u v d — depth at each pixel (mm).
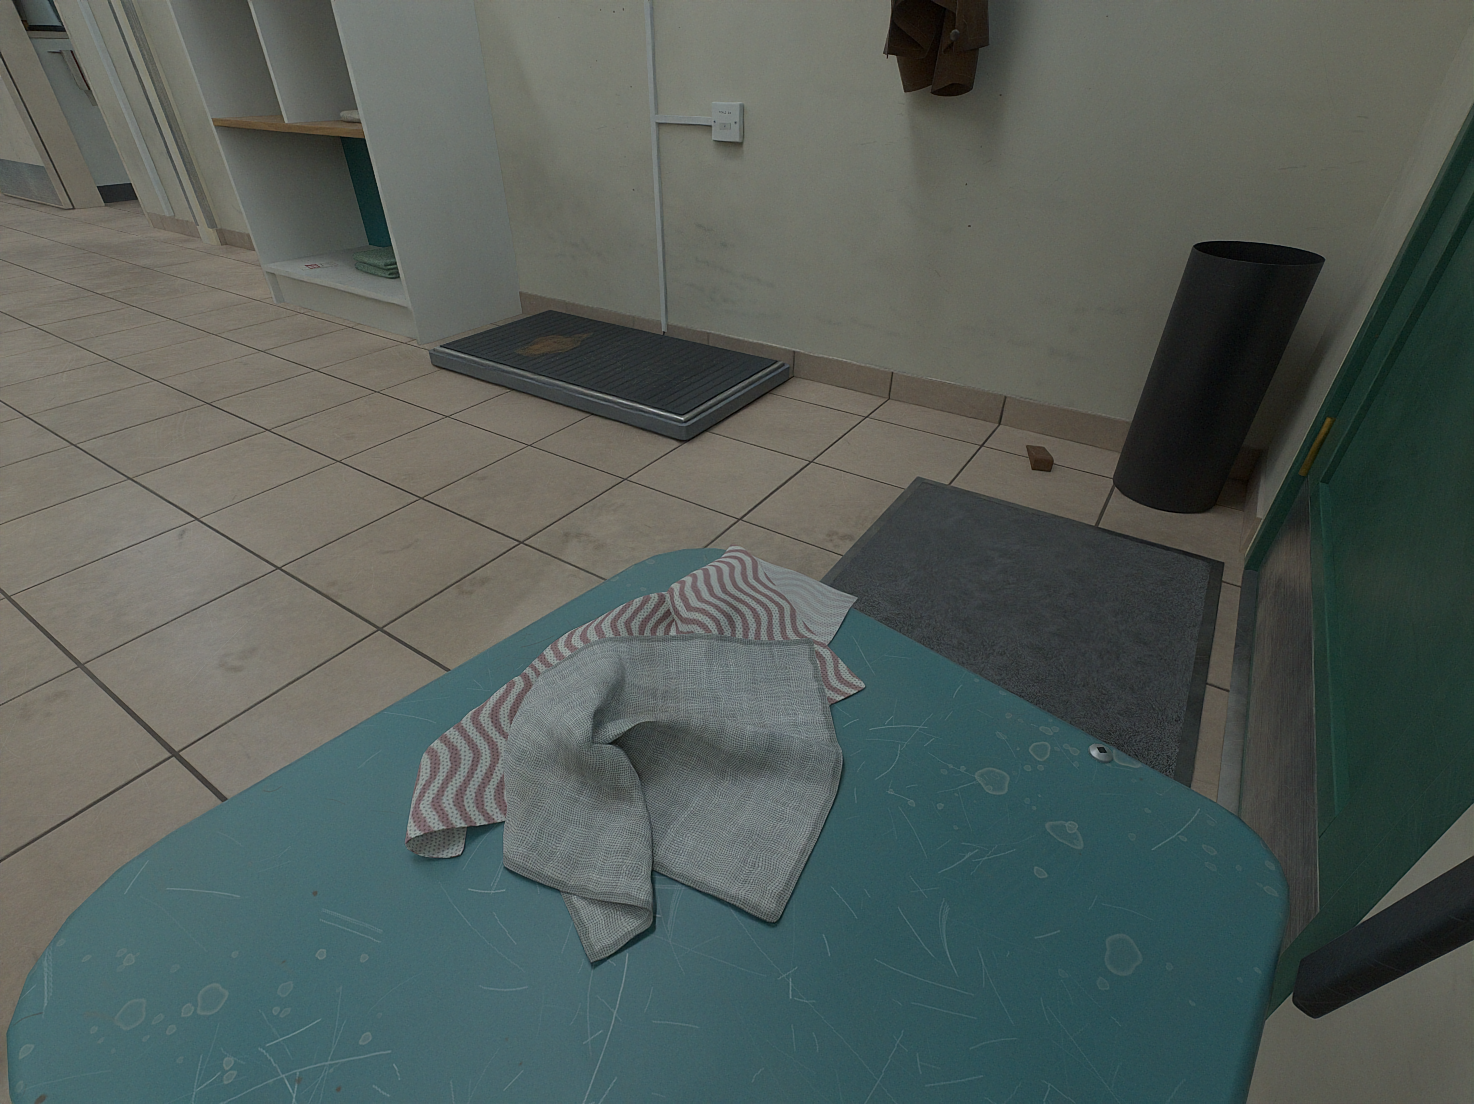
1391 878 426
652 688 389
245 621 1149
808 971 277
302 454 1641
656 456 1638
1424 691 541
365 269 2472
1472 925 225
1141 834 326
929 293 1741
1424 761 478
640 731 354
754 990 271
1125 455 1482
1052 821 332
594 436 1725
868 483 1535
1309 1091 427
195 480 1537
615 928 288
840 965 279
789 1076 248
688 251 2068
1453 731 457
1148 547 1325
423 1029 260
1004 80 1453
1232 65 1258
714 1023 262
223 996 269
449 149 2151
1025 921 293
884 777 352
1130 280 1496
